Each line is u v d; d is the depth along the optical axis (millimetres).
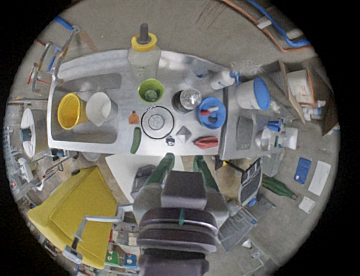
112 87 697
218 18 156
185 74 491
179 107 508
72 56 267
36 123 358
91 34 185
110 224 971
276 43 116
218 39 274
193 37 298
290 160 1252
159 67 508
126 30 237
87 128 728
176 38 318
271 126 708
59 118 454
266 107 470
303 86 132
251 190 1165
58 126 485
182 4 122
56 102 417
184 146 620
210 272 838
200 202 59
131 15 158
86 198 797
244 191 1110
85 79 447
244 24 134
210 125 605
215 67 518
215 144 574
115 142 532
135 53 418
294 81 172
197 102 420
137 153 570
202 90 584
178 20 203
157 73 514
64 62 272
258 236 1346
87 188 894
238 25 153
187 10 148
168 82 536
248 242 925
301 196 669
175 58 484
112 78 530
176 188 70
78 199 662
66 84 411
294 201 816
